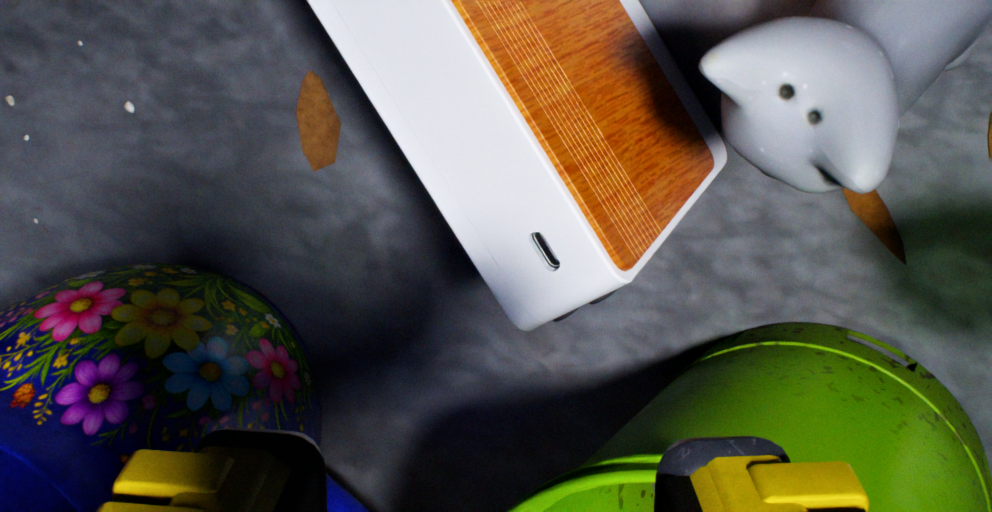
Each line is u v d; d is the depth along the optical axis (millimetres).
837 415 410
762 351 444
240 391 467
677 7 443
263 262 521
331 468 541
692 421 405
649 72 430
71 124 528
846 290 454
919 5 367
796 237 454
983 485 441
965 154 429
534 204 385
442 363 510
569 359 494
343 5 384
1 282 562
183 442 447
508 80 378
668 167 418
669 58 445
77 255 546
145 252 536
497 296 397
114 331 458
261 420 469
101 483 426
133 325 461
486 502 523
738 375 430
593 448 502
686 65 448
